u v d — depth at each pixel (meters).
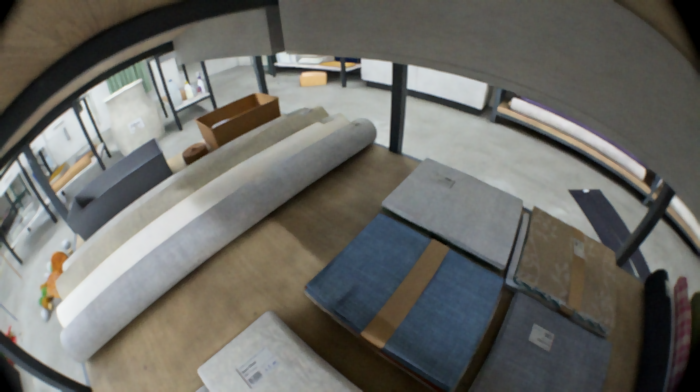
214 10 0.260
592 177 1.136
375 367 0.401
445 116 1.782
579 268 0.412
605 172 1.174
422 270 0.501
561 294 0.380
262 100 1.269
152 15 0.193
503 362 0.330
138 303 0.427
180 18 0.229
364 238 0.581
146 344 0.404
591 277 0.383
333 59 2.704
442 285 0.471
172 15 0.216
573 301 0.356
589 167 1.226
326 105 2.039
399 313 0.433
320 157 0.780
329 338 0.454
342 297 0.472
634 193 0.958
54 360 0.328
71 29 0.072
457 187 0.689
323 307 0.488
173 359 0.390
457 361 0.348
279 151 0.815
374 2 0.236
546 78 0.161
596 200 0.958
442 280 0.480
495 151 1.378
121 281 0.415
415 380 0.371
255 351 0.332
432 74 1.811
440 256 0.523
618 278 0.397
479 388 0.303
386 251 0.549
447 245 0.578
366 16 0.257
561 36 0.124
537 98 0.180
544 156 1.332
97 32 0.134
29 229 1.006
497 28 0.168
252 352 0.330
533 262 0.459
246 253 0.629
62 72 0.121
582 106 0.145
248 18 0.400
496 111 1.618
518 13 0.142
